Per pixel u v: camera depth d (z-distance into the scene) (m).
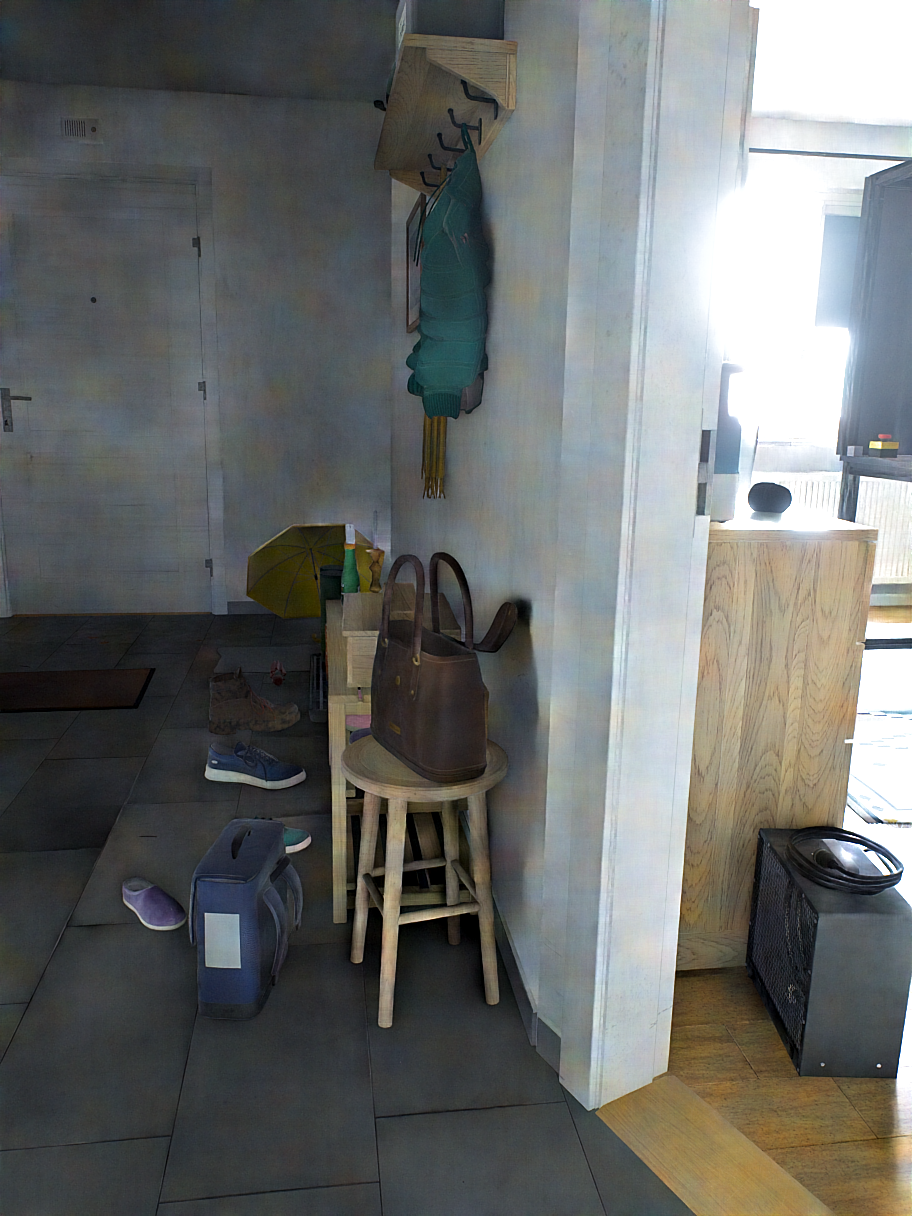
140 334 4.396
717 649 1.674
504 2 1.654
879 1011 1.497
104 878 2.119
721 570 1.642
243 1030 1.617
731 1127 1.414
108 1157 1.342
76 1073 1.508
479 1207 1.270
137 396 4.453
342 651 2.160
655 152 1.156
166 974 1.770
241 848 1.683
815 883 1.550
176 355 4.437
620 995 1.421
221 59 3.800
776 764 1.740
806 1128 1.419
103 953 1.833
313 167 4.343
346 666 2.039
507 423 1.767
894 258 3.294
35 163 4.169
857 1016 1.499
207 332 4.420
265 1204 1.269
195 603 4.702
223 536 4.635
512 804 1.766
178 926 1.920
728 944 1.813
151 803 2.515
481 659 2.089
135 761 2.801
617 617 1.277
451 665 1.502
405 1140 1.383
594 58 1.235
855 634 1.705
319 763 2.810
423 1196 1.286
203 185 4.282
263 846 1.699
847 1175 1.334
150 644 4.126
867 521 4.977
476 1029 1.630
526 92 1.572
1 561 4.516
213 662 3.863
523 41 1.590
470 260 1.890
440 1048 1.581
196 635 4.295
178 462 4.544
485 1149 1.369
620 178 1.186
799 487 4.876
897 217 3.266
